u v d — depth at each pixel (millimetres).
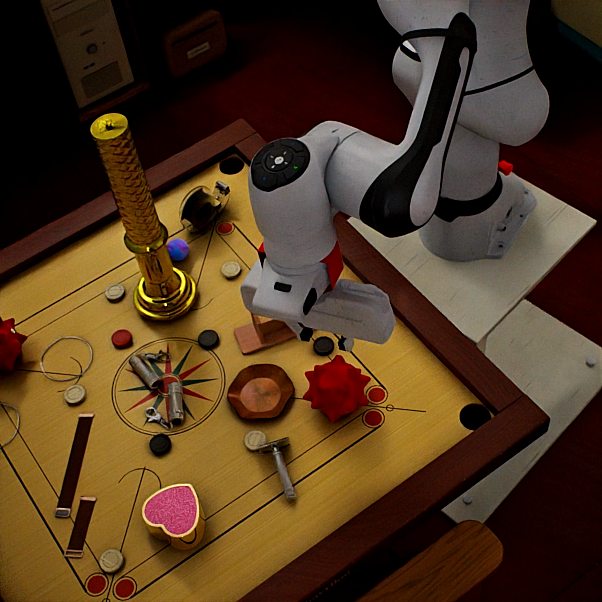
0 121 2744
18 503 1371
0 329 1463
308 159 1073
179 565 1298
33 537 1339
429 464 1333
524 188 1776
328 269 1152
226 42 2760
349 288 1194
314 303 1168
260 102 2699
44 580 1301
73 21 2422
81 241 1650
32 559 1320
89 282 1596
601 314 2194
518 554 1885
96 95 2614
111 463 1396
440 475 1322
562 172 2454
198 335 1515
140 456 1399
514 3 1332
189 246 1623
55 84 2516
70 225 1648
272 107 2683
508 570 1869
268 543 1305
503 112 1395
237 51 2835
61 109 2624
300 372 1460
